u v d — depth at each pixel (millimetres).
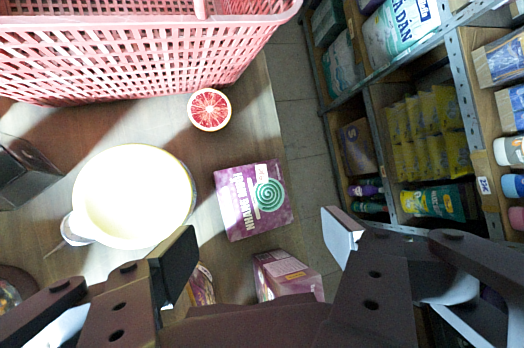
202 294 266
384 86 1190
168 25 194
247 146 422
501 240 753
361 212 1558
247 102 429
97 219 213
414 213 1125
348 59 1333
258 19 218
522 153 690
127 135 361
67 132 337
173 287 84
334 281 1559
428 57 1178
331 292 1545
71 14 348
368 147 1287
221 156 405
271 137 439
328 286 1542
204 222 386
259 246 413
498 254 51
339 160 1539
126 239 218
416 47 894
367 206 1375
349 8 1174
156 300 74
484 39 795
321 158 1612
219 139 407
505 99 762
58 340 62
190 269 103
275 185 388
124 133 360
